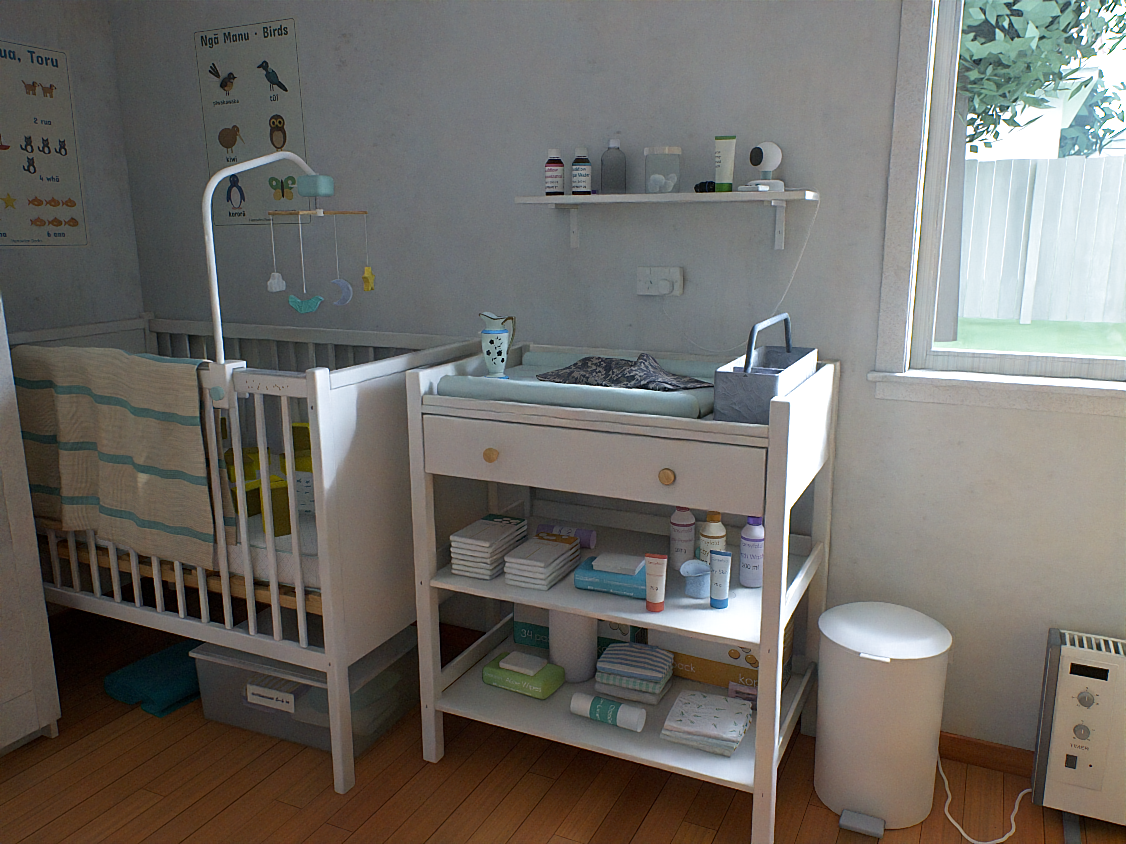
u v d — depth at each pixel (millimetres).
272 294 2894
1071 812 1968
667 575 2156
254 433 3051
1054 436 2013
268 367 2964
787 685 2286
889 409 2151
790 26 2074
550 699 2226
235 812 2068
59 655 2820
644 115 2260
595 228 2377
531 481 1954
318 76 2651
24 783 2184
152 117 2958
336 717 2080
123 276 3073
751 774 1924
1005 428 2052
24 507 2215
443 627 2856
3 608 2197
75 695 2583
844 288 2139
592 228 2381
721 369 1839
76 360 2201
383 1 2509
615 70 2269
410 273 2653
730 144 2070
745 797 2106
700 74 2182
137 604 2327
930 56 1966
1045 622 2100
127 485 2219
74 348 2237
